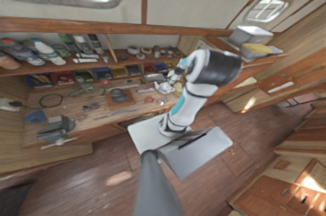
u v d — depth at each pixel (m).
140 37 0.906
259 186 1.231
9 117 0.596
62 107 0.764
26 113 0.696
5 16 0.359
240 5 0.637
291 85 1.259
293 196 0.985
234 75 0.199
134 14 0.492
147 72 1.133
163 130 0.468
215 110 2.080
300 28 1.047
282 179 1.220
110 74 1.053
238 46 0.767
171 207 0.082
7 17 0.360
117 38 0.842
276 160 1.591
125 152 1.352
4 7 0.343
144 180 0.149
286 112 2.447
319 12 0.928
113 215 1.009
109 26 0.492
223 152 1.588
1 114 0.566
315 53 0.961
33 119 0.658
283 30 1.140
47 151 0.724
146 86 1.047
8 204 0.850
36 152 0.652
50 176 1.093
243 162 1.550
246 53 0.656
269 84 1.342
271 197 1.047
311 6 0.882
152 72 1.176
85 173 1.157
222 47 0.719
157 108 0.910
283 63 1.248
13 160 0.530
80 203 1.018
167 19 0.571
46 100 0.774
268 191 1.124
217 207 1.185
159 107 0.920
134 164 1.290
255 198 1.108
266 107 2.426
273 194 1.070
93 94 0.879
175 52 1.062
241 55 0.642
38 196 0.996
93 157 1.258
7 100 0.595
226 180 1.366
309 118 2.323
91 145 1.316
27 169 0.561
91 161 1.231
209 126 1.825
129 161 1.300
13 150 0.548
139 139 0.500
